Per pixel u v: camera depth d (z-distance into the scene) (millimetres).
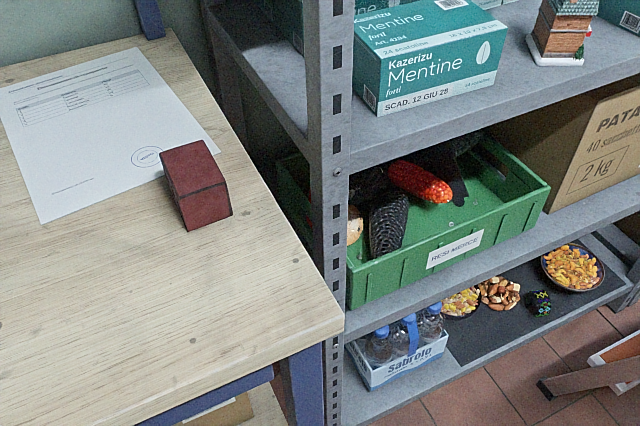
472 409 1320
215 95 976
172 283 500
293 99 632
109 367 443
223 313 477
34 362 447
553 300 1368
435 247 847
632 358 1027
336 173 565
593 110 829
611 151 949
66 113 687
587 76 662
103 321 473
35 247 534
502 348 1279
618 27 734
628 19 718
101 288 498
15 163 624
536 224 992
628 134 936
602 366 1108
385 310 871
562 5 618
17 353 453
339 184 584
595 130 871
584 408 1316
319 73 472
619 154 973
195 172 530
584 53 689
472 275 915
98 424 413
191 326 468
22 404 422
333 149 542
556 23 636
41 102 705
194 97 709
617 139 929
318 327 467
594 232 1536
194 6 848
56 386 432
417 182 972
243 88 992
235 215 559
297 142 612
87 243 537
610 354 1163
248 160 619
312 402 649
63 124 671
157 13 791
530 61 679
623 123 899
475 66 610
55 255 527
